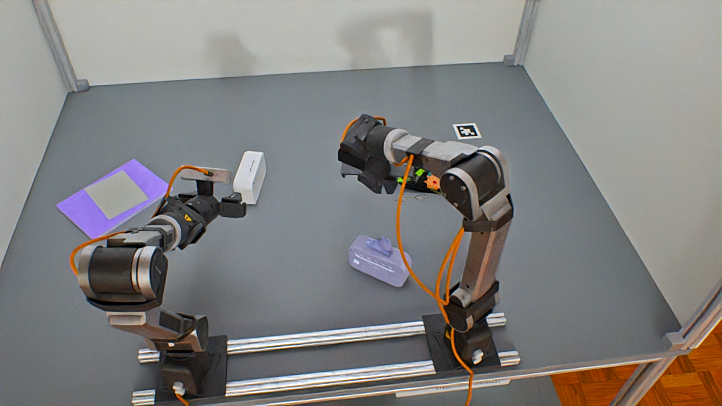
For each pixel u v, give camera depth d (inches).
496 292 40.22
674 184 45.78
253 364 43.46
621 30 51.33
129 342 44.62
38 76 60.33
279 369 43.20
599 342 45.15
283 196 56.31
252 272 49.66
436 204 55.80
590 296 48.29
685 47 43.13
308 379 41.95
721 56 39.53
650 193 49.07
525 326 46.14
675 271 46.49
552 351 44.55
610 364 45.76
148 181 57.03
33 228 52.89
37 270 49.44
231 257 50.80
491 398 69.62
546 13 65.86
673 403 78.67
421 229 53.46
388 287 48.72
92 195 55.35
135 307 28.56
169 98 67.70
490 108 67.09
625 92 51.55
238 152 60.90
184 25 65.42
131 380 42.36
